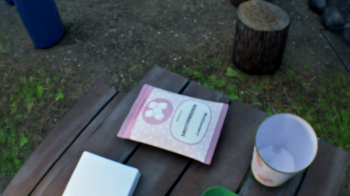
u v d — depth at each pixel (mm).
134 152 747
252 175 658
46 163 1068
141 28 2245
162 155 718
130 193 636
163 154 720
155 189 660
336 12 1934
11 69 2112
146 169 696
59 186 675
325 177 618
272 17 1595
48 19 2036
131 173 655
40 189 989
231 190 640
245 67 1802
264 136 642
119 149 738
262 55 1674
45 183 1007
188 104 742
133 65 1980
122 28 2266
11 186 990
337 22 1948
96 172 661
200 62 1941
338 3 2382
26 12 1868
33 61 2133
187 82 868
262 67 1763
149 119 724
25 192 976
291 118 594
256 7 1669
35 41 2156
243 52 1724
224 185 650
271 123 611
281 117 600
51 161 1073
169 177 677
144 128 714
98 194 623
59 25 2204
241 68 1840
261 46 1614
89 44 2181
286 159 655
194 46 2050
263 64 1740
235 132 741
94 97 1273
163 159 710
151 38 2150
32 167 1056
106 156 727
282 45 1658
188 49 2031
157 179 676
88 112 1221
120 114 811
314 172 635
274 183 593
